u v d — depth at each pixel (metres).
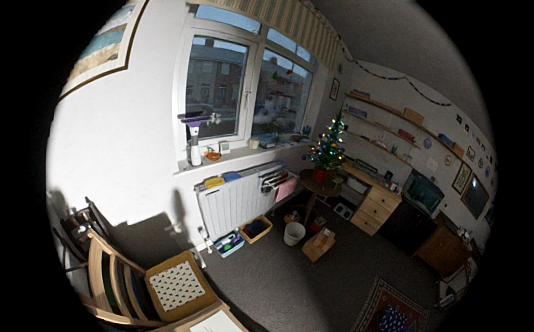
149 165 0.511
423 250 0.942
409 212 1.168
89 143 0.188
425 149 1.056
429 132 0.853
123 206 0.442
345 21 0.568
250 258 1.159
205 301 0.451
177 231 0.789
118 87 0.214
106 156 0.295
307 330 0.602
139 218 0.549
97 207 0.289
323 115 1.530
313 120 1.485
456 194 0.656
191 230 0.929
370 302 0.745
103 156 0.280
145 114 0.388
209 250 1.099
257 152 1.044
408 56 0.509
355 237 1.531
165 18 0.154
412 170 1.234
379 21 0.323
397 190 1.213
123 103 0.274
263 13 0.373
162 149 0.535
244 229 1.387
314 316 0.716
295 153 1.492
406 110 1.025
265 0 0.301
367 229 1.563
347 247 1.388
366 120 1.517
